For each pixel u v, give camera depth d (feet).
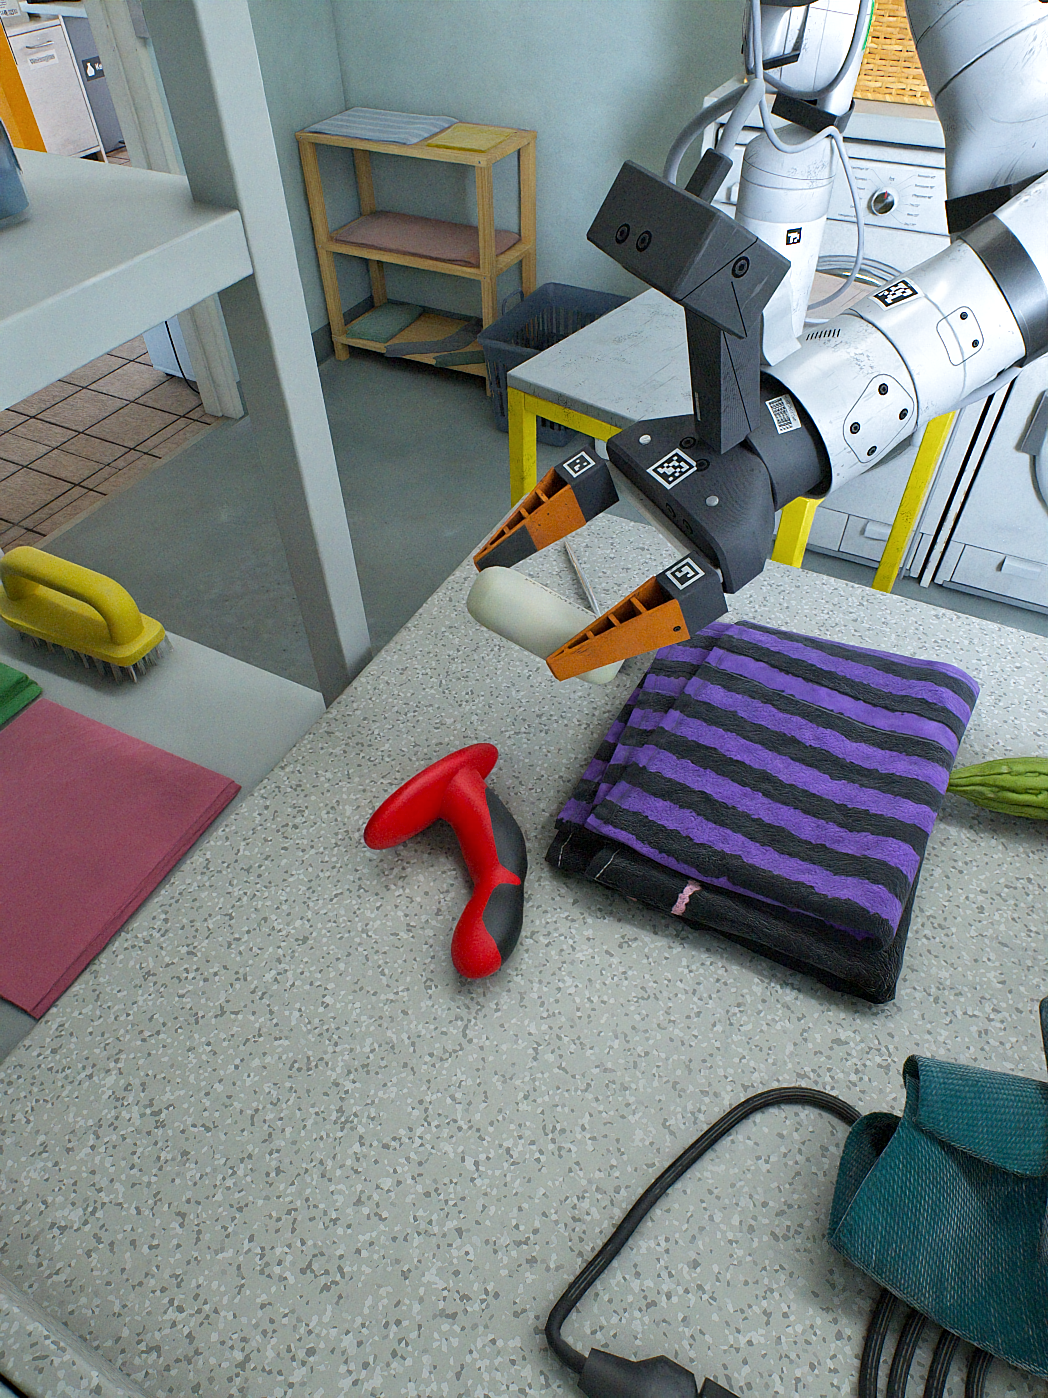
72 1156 1.267
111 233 1.232
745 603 2.065
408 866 1.589
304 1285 1.152
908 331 1.349
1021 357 1.410
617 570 2.160
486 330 7.771
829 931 1.393
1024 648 1.941
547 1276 1.153
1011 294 1.336
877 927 1.337
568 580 2.138
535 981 1.434
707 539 1.327
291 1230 1.196
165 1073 1.345
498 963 1.394
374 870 1.585
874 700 1.698
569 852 1.561
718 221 1.016
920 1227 1.067
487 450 8.134
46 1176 1.249
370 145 7.671
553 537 1.571
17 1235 1.199
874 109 4.929
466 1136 1.273
